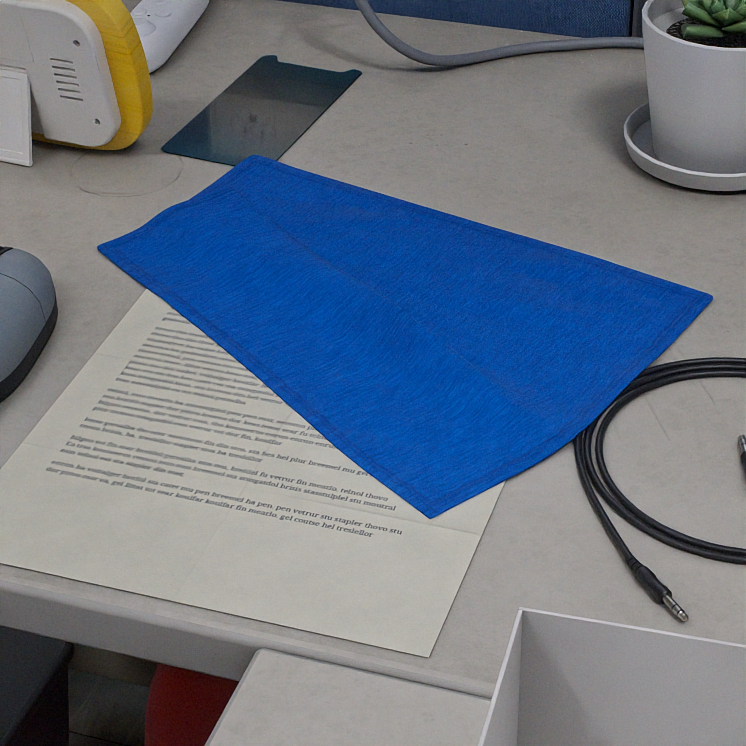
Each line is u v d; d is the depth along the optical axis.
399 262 0.902
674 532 0.726
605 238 0.923
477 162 0.992
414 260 0.904
